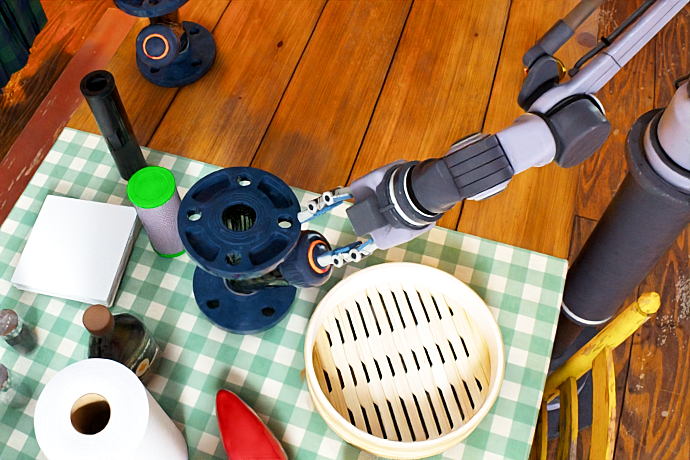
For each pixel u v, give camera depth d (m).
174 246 1.023
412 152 1.093
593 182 1.836
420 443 0.781
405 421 0.843
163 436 0.746
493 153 0.571
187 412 0.911
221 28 1.319
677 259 1.665
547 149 0.576
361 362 0.914
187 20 1.346
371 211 0.654
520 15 1.227
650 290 1.633
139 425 0.682
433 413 0.859
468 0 1.267
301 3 1.326
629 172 0.925
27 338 0.966
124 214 1.076
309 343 0.874
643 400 1.486
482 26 1.225
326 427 0.872
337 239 1.025
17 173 1.582
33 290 1.040
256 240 0.806
